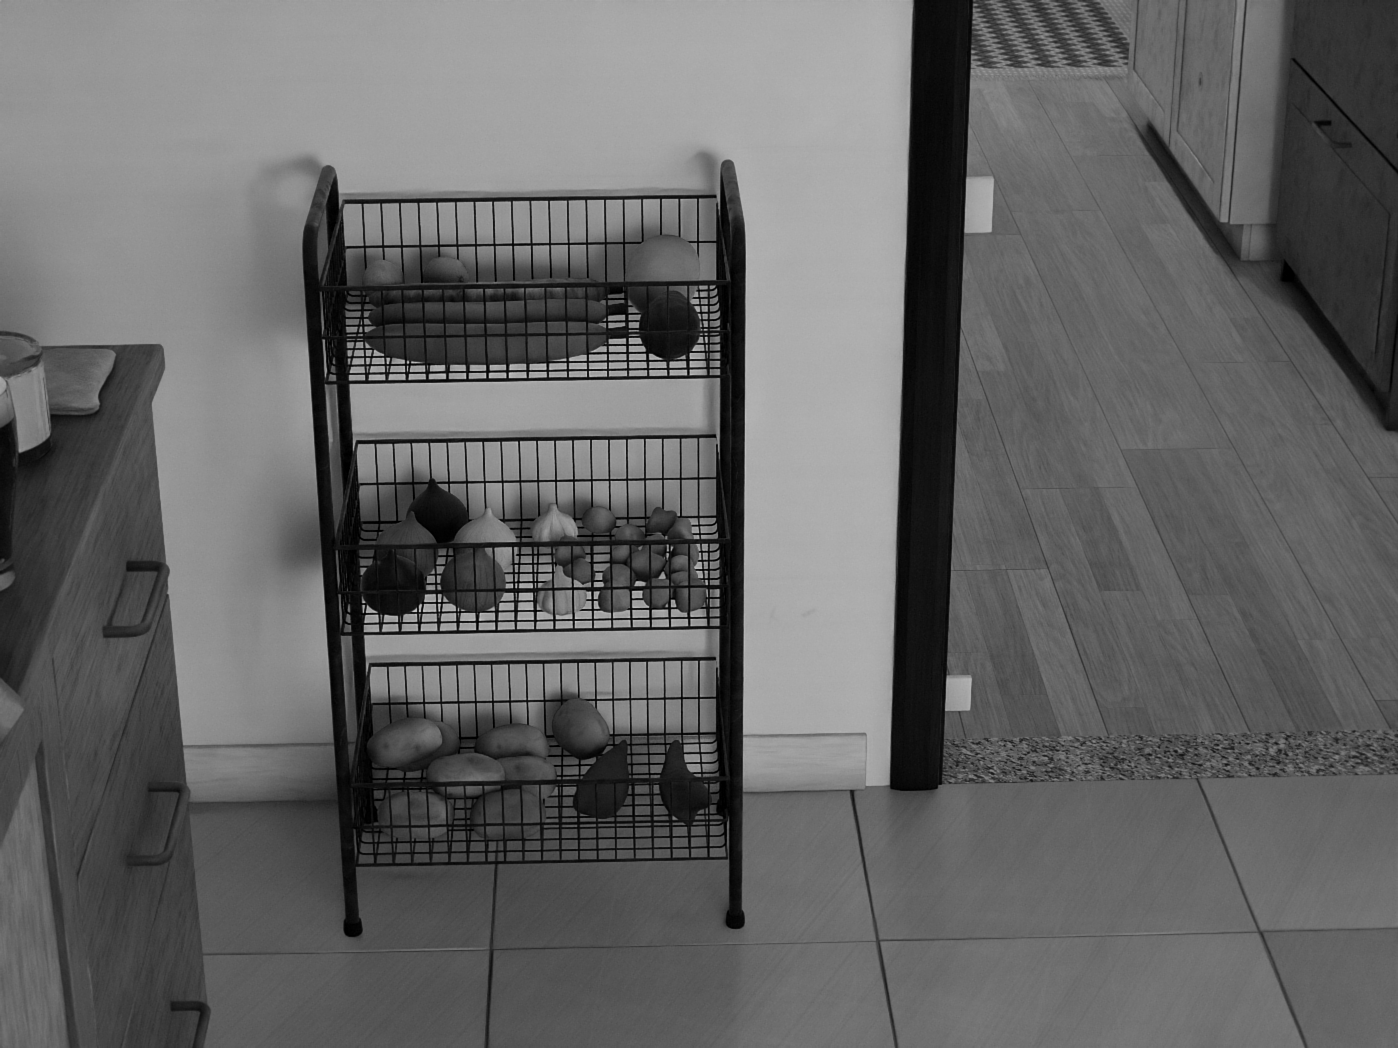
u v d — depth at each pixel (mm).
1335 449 4526
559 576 3052
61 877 2065
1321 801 3470
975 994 3081
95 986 2192
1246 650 3857
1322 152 4901
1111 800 3476
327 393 3264
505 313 2868
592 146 3149
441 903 3260
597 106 3129
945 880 3303
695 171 3165
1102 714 3686
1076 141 6172
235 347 3235
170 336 3227
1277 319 5100
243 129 3126
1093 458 4494
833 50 3111
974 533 4224
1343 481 4404
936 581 3378
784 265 3217
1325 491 4367
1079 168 5981
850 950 3164
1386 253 4517
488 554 3121
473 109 3126
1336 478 4415
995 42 6978
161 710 2544
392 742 3257
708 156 3158
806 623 3413
